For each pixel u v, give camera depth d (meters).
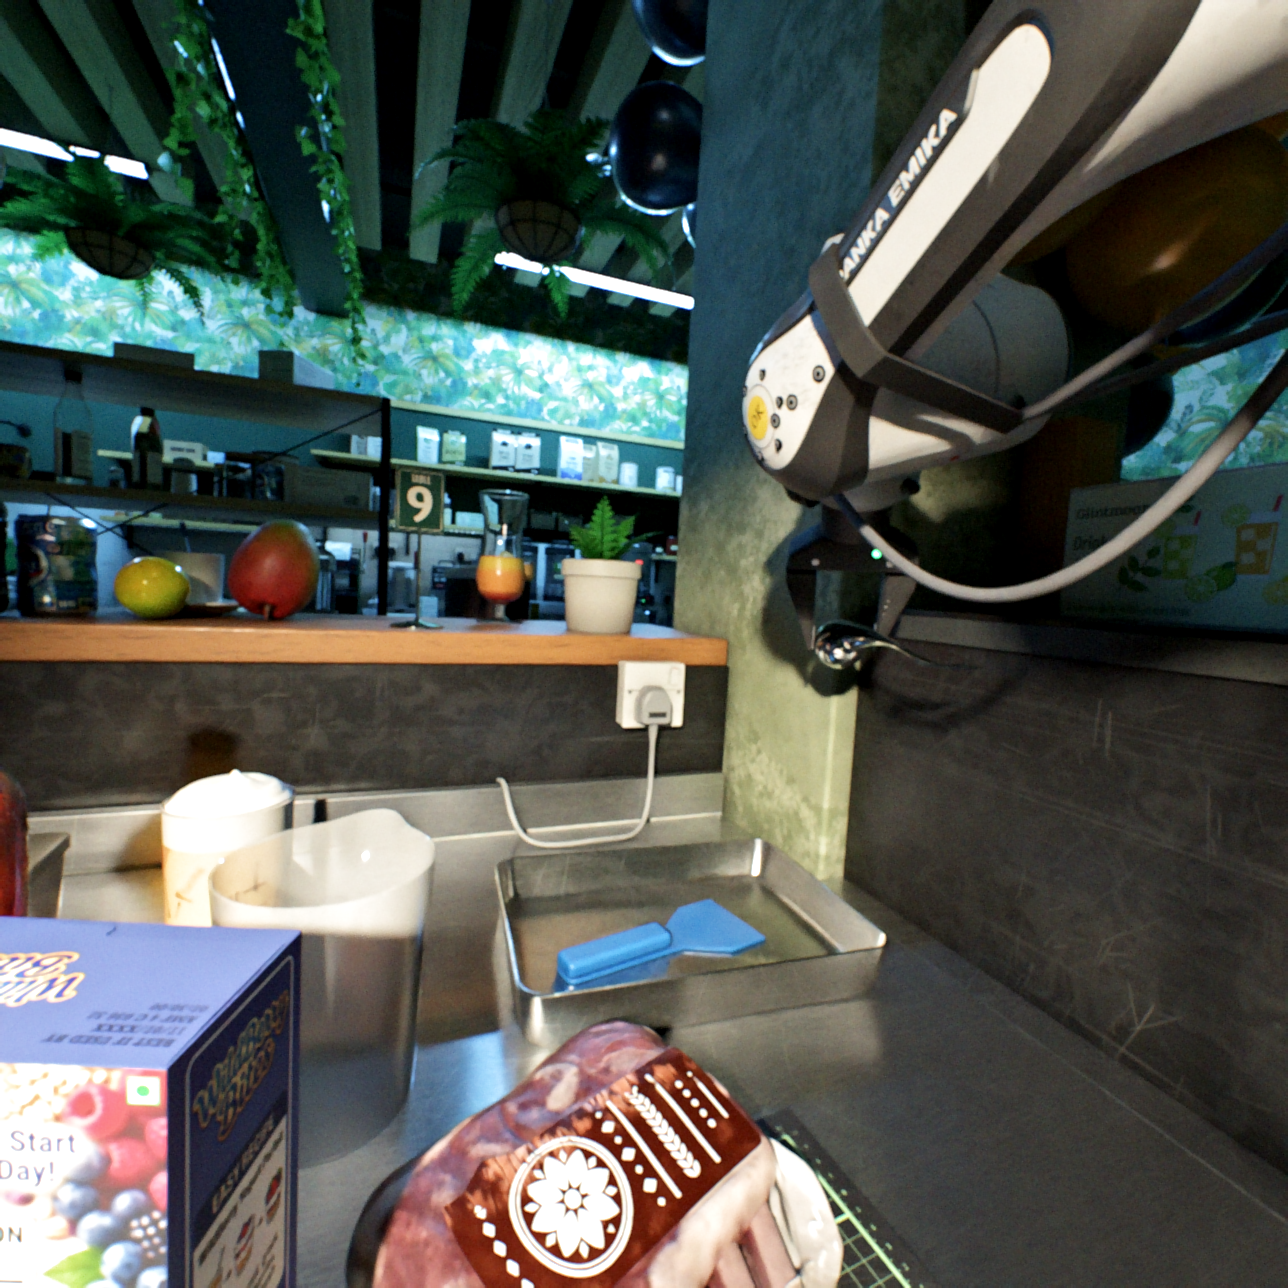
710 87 1.027
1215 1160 0.372
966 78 0.211
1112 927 0.457
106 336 3.501
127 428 3.570
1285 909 0.369
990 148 0.209
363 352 3.817
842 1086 0.411
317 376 1.829
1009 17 0.194
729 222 0.956
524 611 1.140
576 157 1.724
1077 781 0.482
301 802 0.707
